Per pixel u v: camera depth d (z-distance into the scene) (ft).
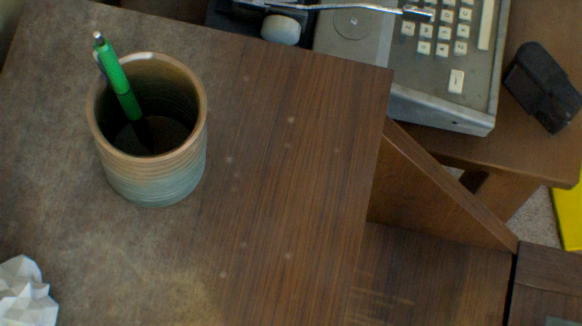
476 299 3.332
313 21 3.470
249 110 2.472
